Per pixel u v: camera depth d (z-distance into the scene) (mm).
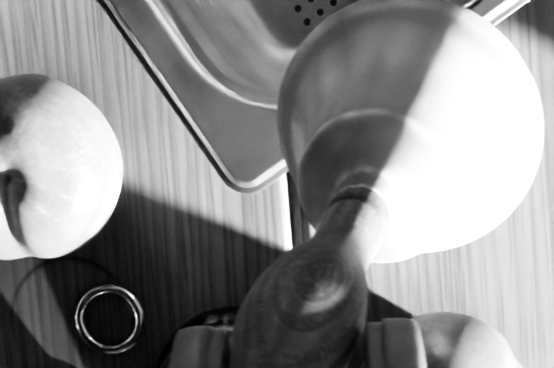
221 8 537
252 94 471
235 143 455
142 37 454
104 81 565
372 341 238
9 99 507
